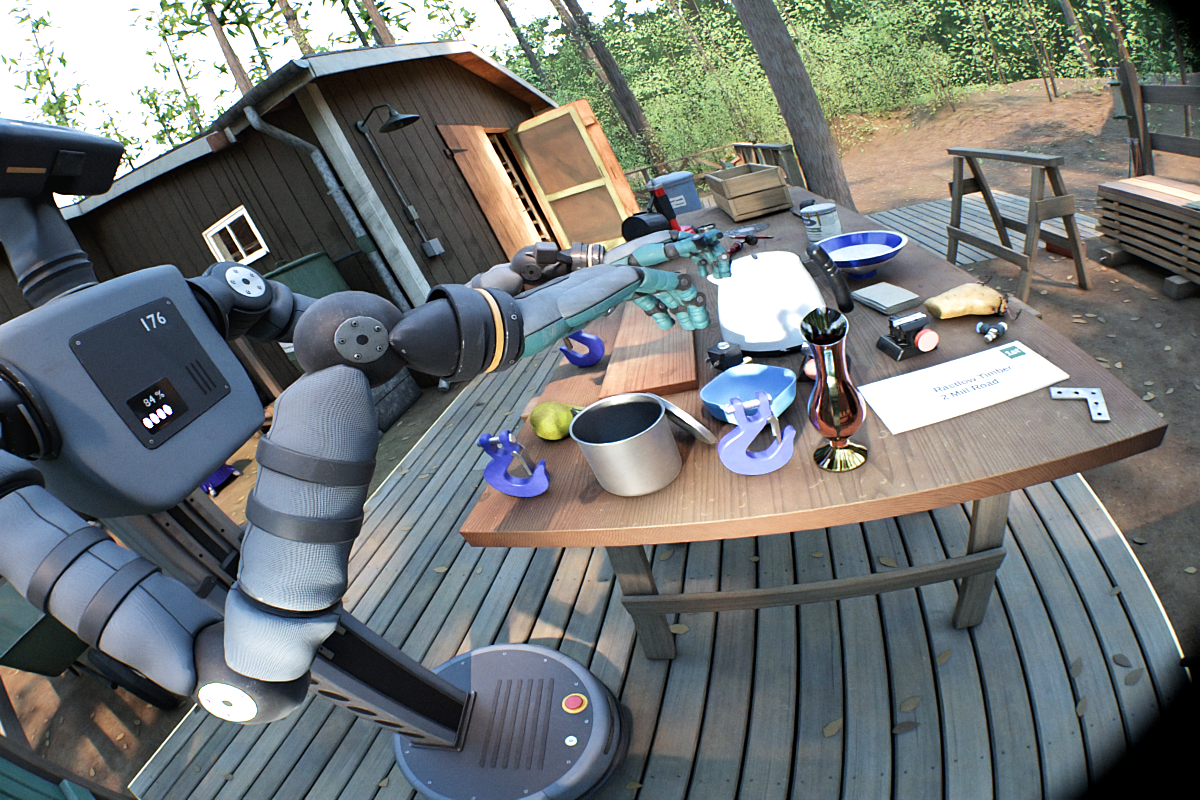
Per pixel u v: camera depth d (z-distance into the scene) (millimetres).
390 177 2877
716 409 524
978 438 334
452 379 269
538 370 2884
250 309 498
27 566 168
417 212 3091
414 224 3028
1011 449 300
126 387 315
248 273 518
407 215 2968
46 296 299
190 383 378
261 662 194
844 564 931
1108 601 422
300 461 213
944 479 318
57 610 168
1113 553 498
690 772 595
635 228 1314
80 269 323
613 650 971
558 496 533
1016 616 553
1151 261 1017
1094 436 248
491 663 841
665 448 464
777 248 1105
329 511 218
